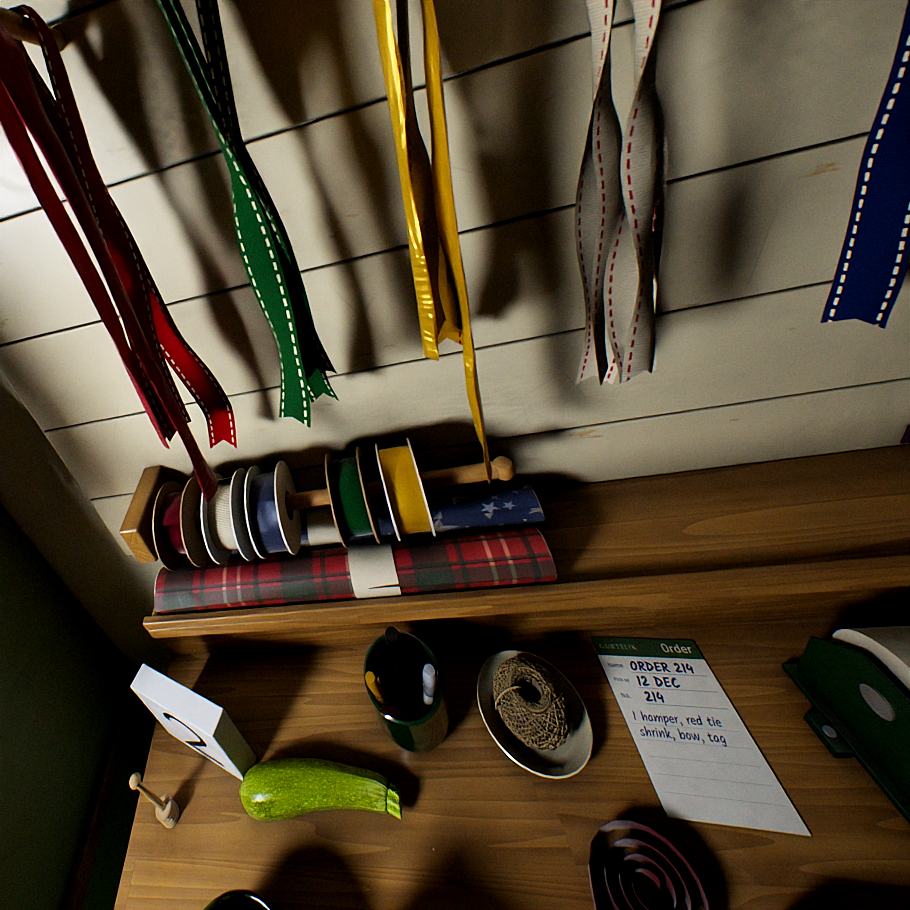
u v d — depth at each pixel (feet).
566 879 1.298
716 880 1.227
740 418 1.253
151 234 1.152
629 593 1.122
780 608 1.610
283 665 1.989
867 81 0.871
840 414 1.219
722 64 0.878
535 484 1.437
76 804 1.848
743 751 1.401
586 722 1.516
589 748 1.458
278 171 1.050
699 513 1.241
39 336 1.346
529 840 1.378
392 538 1.360
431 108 0.780
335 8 0.892
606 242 0.884
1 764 1.586
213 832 1.597
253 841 1.549
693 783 1.377
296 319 0.966
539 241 1.072
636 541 1.227
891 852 1.187
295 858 1.487
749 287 1.079
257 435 1.444
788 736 1.404
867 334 1.107
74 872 1.750
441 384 1.289
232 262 1.169
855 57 0.855
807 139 0.925
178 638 2.081
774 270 1.055
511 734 1.581
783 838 1.252
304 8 0.897
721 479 1.301
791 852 1.230
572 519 1.327
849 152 0.929
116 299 0.905
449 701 1.717
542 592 1.156
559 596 1.152
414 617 1.252
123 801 2.100
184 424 1.057
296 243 1.129
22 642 1.778
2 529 1.808
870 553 1.059
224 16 0.915
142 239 1.161
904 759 1.207
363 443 1.420
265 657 2.039
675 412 1.272
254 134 1.016
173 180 1.082
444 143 0.787
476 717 1.655
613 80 0.907
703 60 0.878
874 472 1.202
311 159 1.031
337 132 0.999
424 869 1.389
